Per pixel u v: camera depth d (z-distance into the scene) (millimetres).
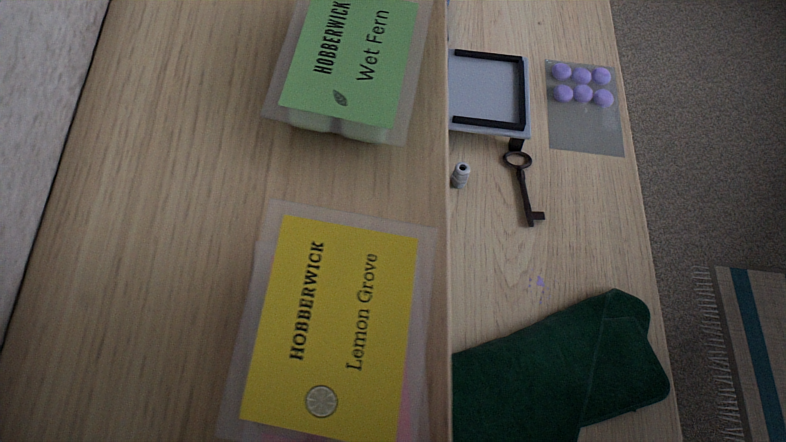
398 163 444
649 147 2156
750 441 1725
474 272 1114
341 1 483
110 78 477
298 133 455
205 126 458
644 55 2338
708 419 1752
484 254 1129
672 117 2212
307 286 356
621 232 1149
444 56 488
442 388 374
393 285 356
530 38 1357
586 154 1225
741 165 2124
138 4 511
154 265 409
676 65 2317
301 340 342
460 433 986
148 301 398
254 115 462
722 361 1825
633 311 1079
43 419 365
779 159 2135
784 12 2436
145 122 459
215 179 438
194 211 426
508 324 1071
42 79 412
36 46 400
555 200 1179
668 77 2292
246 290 401
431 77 478
